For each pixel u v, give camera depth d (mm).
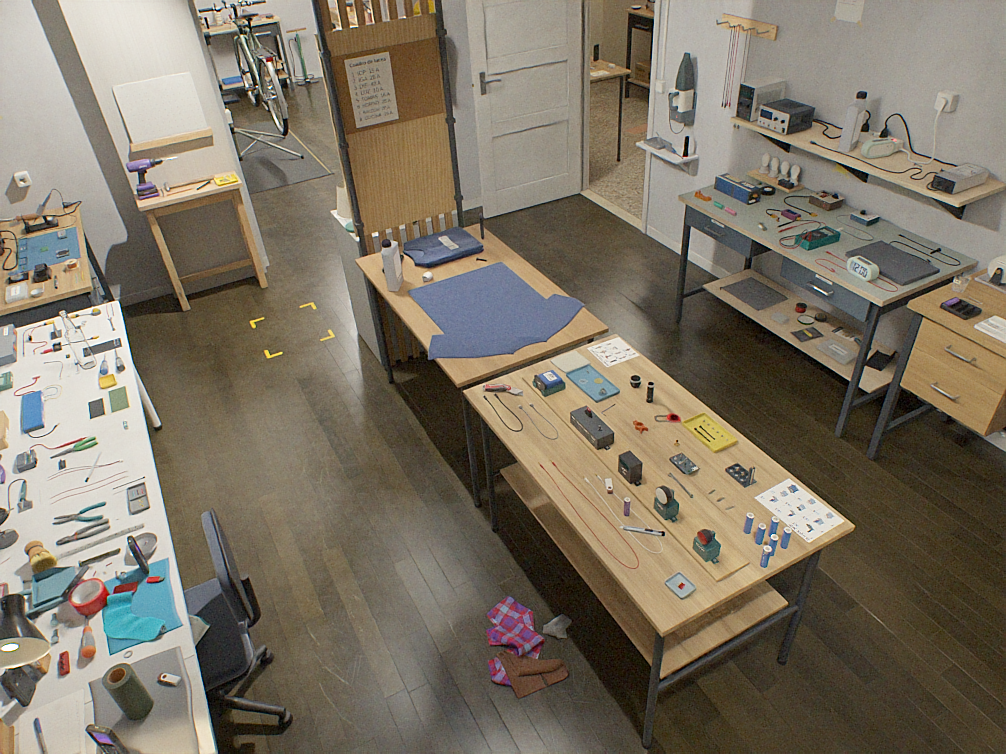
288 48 8908
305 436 3764
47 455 2638
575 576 2969
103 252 4714
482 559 3067
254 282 5098
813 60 3579
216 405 4018
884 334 3752
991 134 2958
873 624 2714
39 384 2994
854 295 3108
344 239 3950
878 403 3683
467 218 5695
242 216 4690
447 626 2823
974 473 3272
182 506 3424
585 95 5505
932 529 3041
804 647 2659
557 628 2755
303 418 3881
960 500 3154
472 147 5566
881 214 3531
